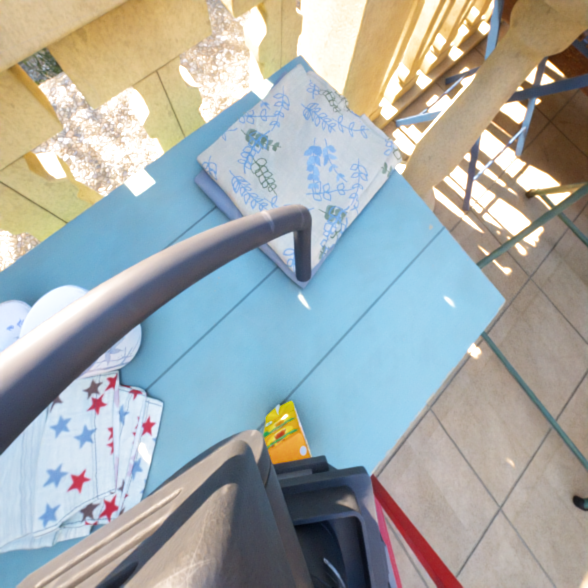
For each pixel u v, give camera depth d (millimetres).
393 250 324
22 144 279
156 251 312
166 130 395
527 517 720
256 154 330
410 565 684
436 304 309
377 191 343
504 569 689
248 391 278
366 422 274
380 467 737
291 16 412
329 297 306
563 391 807
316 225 307
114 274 303
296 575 53
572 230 872
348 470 132
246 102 371
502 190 977
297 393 279
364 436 271
